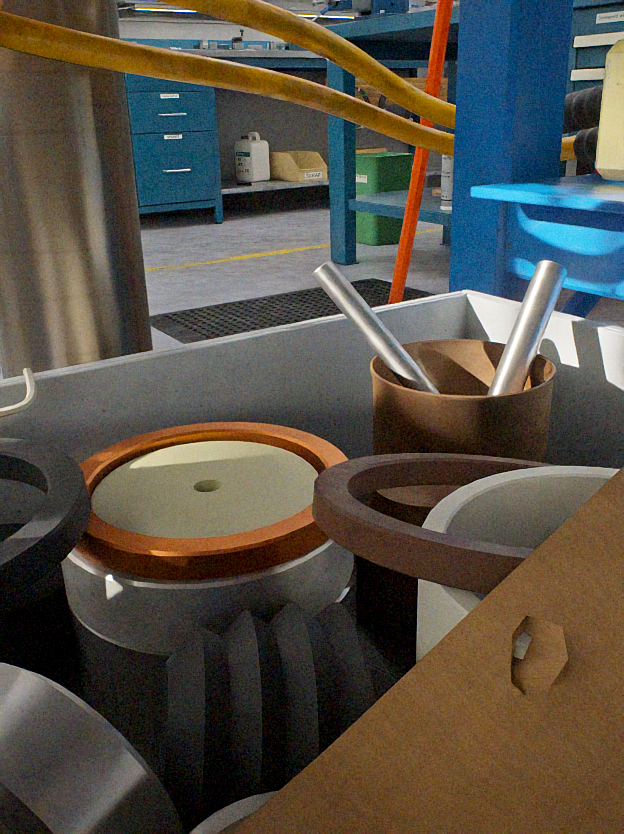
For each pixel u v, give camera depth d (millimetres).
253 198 5178
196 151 4262
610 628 203
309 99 643
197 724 231
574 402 485
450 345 489
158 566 283
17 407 357
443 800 186
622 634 203
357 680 240
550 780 188
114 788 205
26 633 348
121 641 299
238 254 3566
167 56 543
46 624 354
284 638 254
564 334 479
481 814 185
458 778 189
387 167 3566
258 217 4693
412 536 227
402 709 197
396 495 364
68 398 407
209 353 445
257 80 600
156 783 214
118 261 607
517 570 209
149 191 4185
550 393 427
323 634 258
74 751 205
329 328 486
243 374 462
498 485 285
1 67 531
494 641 200
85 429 417
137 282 633
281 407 484
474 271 605
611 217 493
